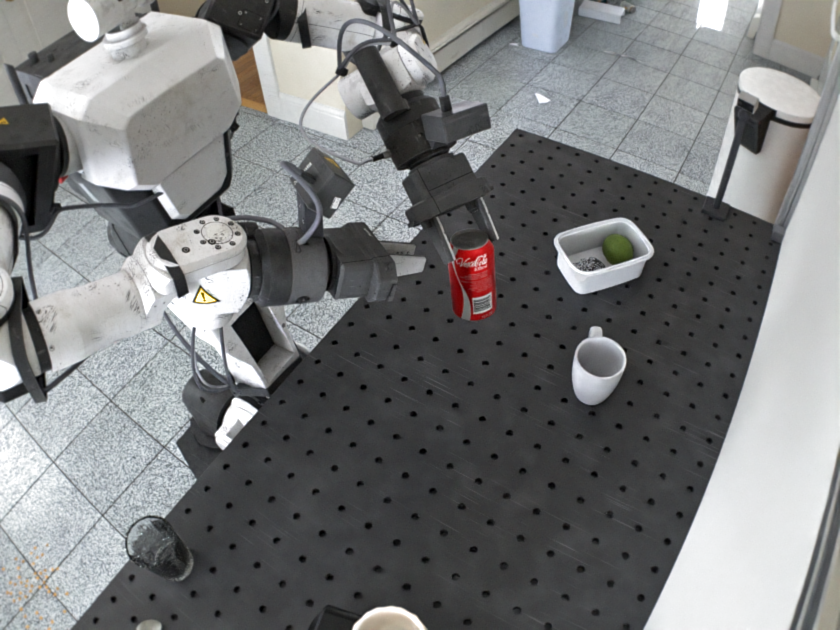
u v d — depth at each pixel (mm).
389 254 743
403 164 794
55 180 677
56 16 2855
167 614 816
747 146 1955
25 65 752
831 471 361
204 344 2159
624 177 1414
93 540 1668
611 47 3479
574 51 3442
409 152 776
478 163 2741
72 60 733
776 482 500
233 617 817
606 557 851
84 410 1989
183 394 1626
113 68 698
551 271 1229
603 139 2831
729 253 1237
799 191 1164
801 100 1821
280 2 880
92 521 1711
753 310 1133
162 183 799
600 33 3613
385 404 1052
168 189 814
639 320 1136
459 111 688
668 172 2653
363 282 710
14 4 2595
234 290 645
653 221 1311
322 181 623
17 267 2514
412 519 927
